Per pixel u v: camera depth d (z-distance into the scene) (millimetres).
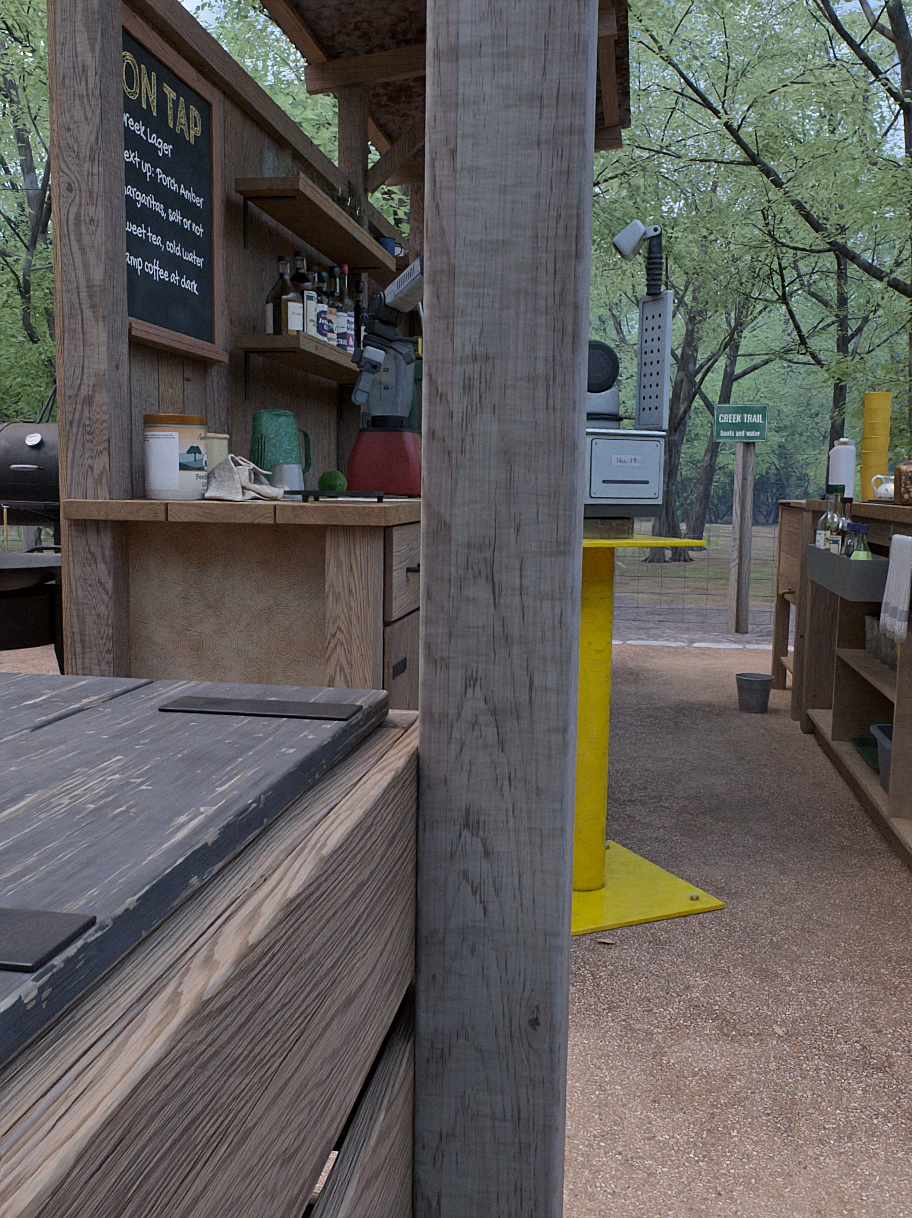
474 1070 651
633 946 2283
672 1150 1584
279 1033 398
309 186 2829
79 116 2003
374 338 2644
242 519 2017
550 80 580
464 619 621
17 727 583
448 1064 654
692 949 2272
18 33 8276
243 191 2782
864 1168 1549
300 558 2104
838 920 2437
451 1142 659
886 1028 1952
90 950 322
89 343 2050
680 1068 1807
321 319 3153
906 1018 1990
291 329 2909
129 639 2177
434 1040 653
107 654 2116
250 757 528
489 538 613
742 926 2395
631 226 2359
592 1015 1983
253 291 3046
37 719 603
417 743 647
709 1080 1772
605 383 2444
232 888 415
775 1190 1498
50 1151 250
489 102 586
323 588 2103
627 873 2674
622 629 7300
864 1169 1547
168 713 624
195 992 329
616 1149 1584
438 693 628
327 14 3530
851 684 3696
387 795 563
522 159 587
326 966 458
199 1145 326
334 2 3455
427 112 593
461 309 601
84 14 1980
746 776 3637
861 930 2384
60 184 2024
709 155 7784
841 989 2101
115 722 599
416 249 5004
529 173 587
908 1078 1788
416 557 2314
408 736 663
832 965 2207
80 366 2058
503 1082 649
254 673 2146
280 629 2127
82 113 2001
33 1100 272
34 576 2529
